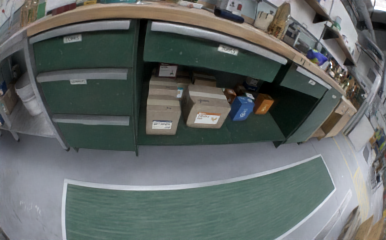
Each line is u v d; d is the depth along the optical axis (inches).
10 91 18.46
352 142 85.04
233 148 46.27
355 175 52.08
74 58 14.62
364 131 68.70
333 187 41.70
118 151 35.67
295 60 20.30
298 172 44.71
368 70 167.34
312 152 55.54
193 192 33.30
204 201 32.13
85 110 21.52
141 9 12.26
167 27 14.34
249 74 22.72
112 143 29.45
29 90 19.63
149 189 31.10
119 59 17.00
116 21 12.32
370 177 56.92
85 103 20.51
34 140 26.51
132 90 21.98
